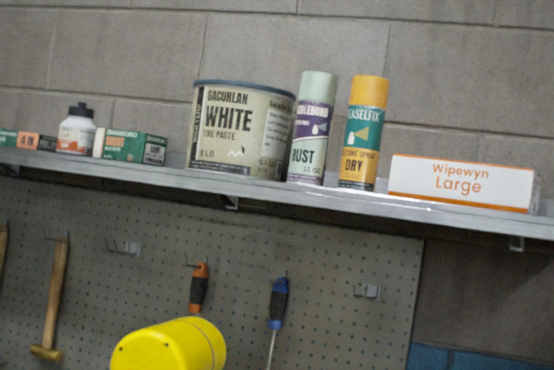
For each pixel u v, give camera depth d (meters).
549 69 1.505
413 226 1.581
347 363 1.609
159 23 1.832
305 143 1.435
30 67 1.963
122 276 1.791
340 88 1.659
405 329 1.549
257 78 1.730
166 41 1.821
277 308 1.614
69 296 1.841
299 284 1.636
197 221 1.732
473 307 1.525
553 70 1.502
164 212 1.764
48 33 1.950
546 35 1.511
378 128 1.407
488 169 1.302
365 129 1.399
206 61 1.779
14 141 1.672
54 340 1.848
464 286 1.535
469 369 1.519
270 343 1.622
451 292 1.543
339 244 1.611
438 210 1.313
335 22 1.674
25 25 1.980
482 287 1.522
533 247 1.493
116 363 1.318
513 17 1.537
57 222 1.868
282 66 1.710
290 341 1.634
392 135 1.611
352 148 1.403
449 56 1.579
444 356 1.538
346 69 1.657
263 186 1.432
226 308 1.692
